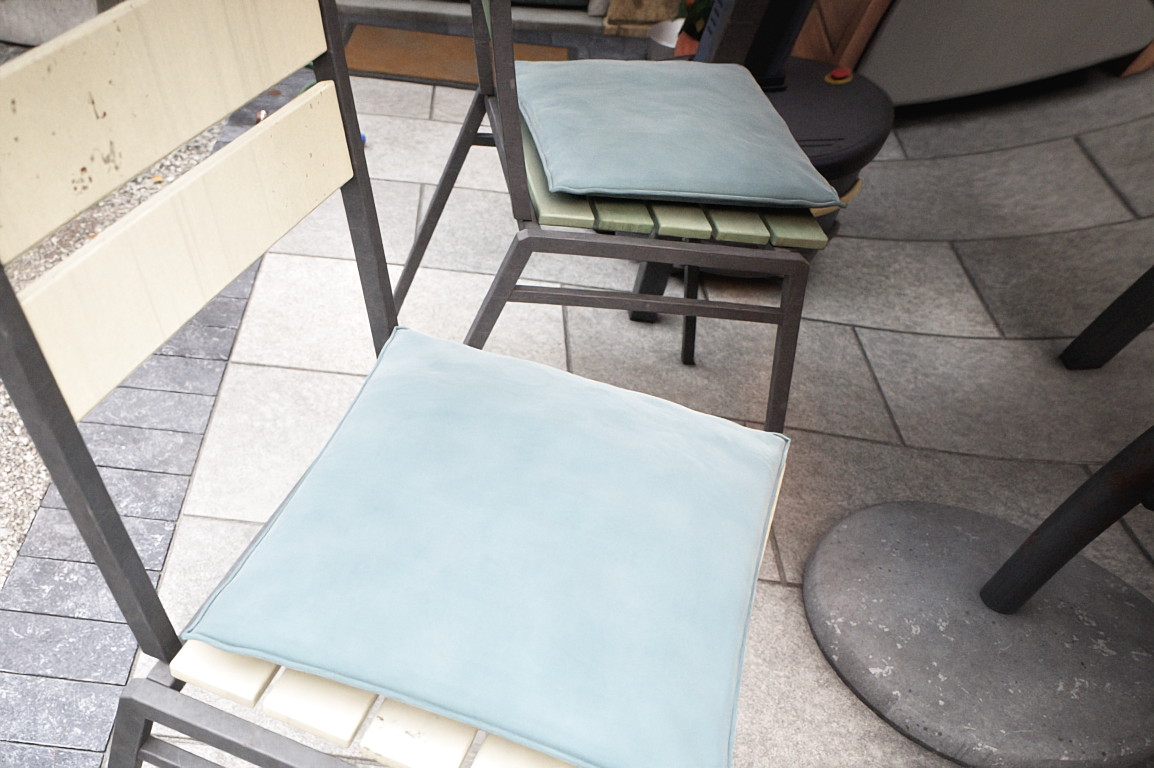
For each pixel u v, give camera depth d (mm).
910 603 1223
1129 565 1388
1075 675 1162
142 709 613
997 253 1956
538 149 1054
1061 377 1685
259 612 587
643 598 589
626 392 734
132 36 485
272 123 609
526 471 647
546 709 547
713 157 1015
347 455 666
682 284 1820
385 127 2212
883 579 1253
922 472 1505
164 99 515
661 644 573
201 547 1314
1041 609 1217
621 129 1038
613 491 635
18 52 2416
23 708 1136
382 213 1927
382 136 2177
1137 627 1227
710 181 1002
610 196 1011
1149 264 1886
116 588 580
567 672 555
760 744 1155
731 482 661
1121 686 1161
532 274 1804
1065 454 1550
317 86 655
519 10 2725
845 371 1672
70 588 1256
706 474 660
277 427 1479
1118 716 1136
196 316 1657
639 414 699
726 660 581
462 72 2441
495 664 559
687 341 1604
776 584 1329
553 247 1012
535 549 600
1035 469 1525
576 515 619
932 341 1754
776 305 1797
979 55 2229
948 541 1304
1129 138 2170
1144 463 1017
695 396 1587
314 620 581
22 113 435
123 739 660
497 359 747
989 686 1148
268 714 599
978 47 2220
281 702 592
